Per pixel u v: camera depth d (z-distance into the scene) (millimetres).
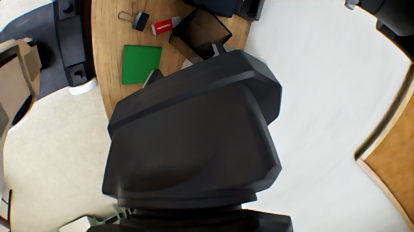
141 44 210
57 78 400
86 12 407
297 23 278
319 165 364
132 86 250
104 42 159
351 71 217
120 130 68
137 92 78
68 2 216
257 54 415
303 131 385
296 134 408
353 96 233
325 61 266
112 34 161
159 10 188
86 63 480
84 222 1072
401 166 108
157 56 242
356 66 201
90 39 528
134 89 258
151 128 58
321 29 236
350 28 171
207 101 54
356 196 254
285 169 477
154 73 123
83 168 935
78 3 271
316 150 364
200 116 51
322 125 330
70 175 834
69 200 899
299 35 291
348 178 281
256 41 397
